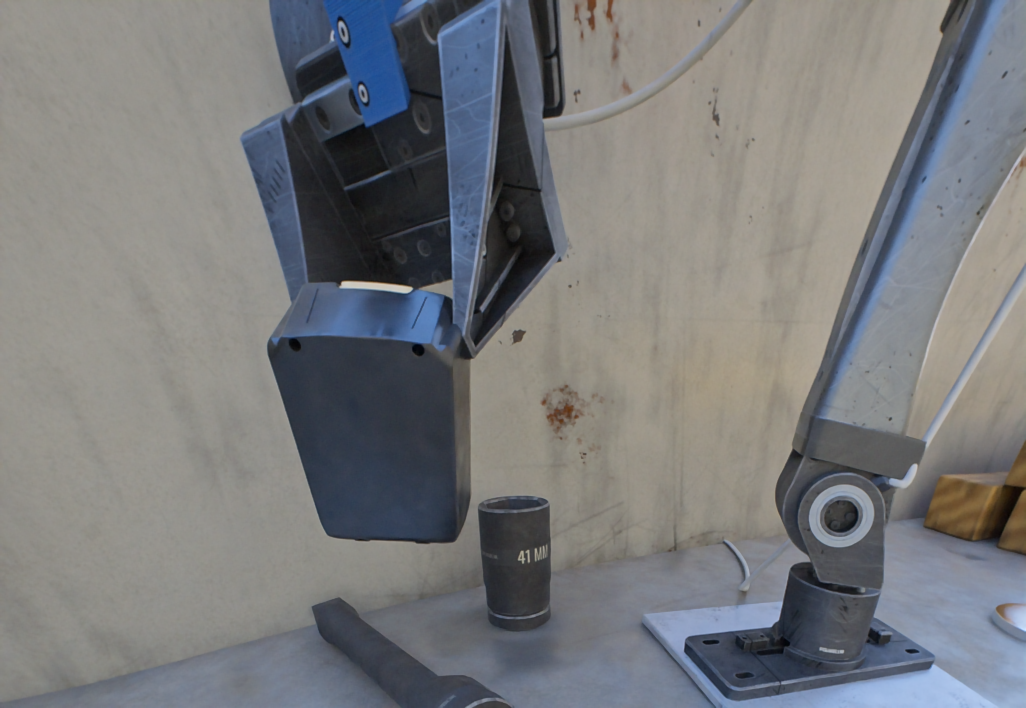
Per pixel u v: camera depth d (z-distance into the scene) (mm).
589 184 340
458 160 155
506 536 361
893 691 319
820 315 499
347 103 183
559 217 192
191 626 377
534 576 385
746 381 504
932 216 191
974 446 784
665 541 574
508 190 176
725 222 400
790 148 394
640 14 309
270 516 366
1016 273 609
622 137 334
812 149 403
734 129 366
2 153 231
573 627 414
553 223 188
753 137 376
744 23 339
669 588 485
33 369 262
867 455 248
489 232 181
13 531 291
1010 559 621
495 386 396
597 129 325
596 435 464
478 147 152
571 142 322
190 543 345
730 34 337
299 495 369
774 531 651
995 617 436
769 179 399
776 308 471
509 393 405
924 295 204
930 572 557
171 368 287
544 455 451
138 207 252
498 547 368
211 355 293
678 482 538
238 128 254
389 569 441
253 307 290
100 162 242
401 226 212
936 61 196
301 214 185
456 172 157
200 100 246
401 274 233
